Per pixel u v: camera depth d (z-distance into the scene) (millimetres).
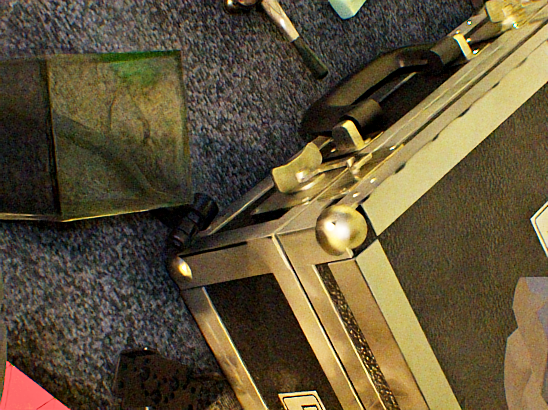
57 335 715
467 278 736
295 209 726
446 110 771
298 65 871
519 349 165
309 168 763
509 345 167
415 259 707
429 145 727
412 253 706
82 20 755
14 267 702
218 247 730
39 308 709
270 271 716
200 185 798
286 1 871
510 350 166
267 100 847
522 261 772
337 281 690
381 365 703
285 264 706
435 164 728
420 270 709
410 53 879
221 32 827
